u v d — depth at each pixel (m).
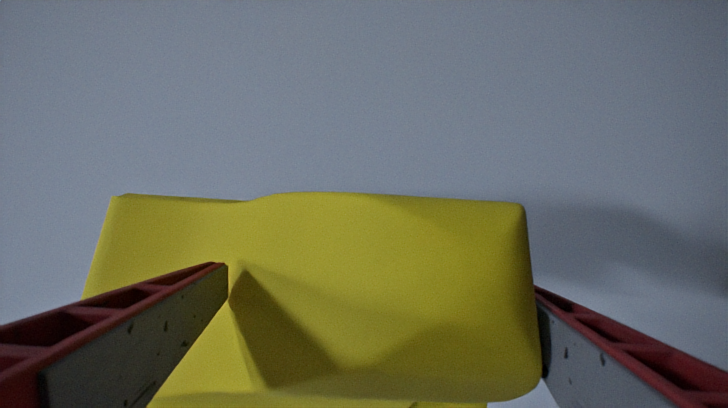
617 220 0.291
